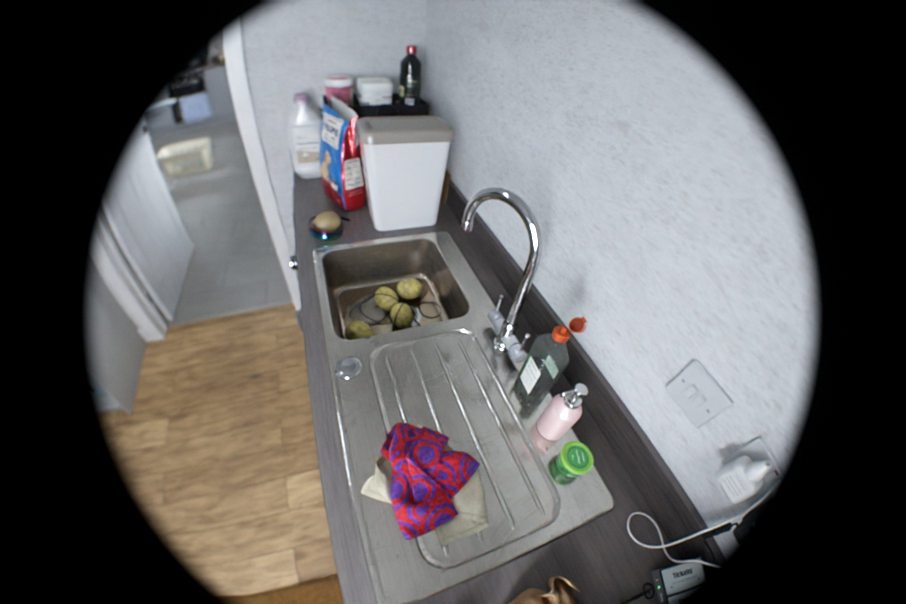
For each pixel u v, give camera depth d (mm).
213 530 1161
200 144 3273
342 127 1002
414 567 496
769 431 375
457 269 1036
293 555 1157
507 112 816
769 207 335
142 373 1586
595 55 518
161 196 1891
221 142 3847
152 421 1421
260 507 1259
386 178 990
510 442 670
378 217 1093
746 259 379
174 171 3079
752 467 370
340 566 486
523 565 514
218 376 1649
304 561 1149
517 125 790
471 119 1007
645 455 587
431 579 487
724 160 375
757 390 390
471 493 588
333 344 787
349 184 1127
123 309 1524
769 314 362
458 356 812
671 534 542
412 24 1147
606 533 557
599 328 676
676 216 464
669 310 510
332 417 664
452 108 1118
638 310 571
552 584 446
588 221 643
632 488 619
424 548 525
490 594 480
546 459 647
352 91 1177
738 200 372
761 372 383
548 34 606
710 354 454
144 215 1648
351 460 606
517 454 657
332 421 658
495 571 505
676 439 535
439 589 476
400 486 561
